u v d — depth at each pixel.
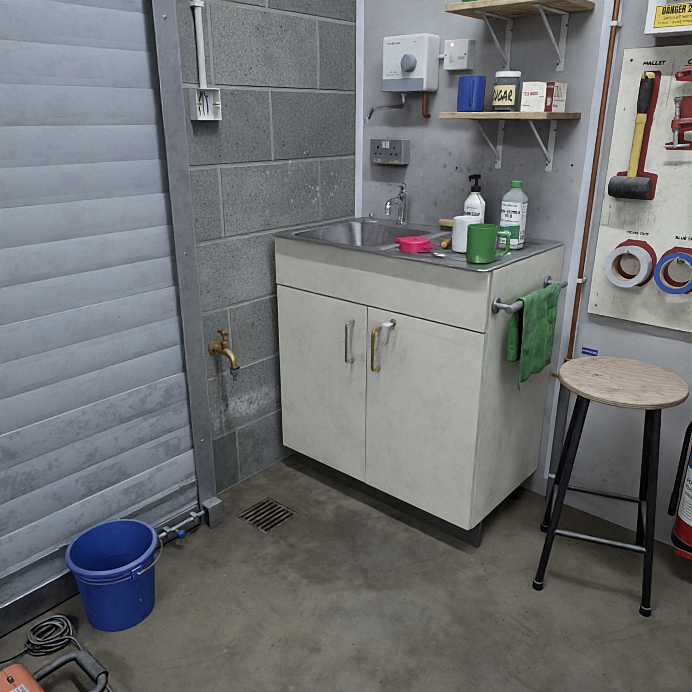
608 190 1.725
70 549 1.623
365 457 2.081
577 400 1.802
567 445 1.871
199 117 1.814
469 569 1.861
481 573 1.845
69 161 1.518
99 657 1.557
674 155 1.658
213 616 1.685
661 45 1.629
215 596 1.755
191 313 1.834
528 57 1.858
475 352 1.684
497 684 1.485
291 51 2.022
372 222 2.288
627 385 1.604
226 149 1.916
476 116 1.759
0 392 1.498
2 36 1.357
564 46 1.779
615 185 1.708
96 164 1.571
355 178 2.398
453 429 1.802
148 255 1.730
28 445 1.572
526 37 1.846
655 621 1.671
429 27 2.038
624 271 1.819
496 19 1.877
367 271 1.854
